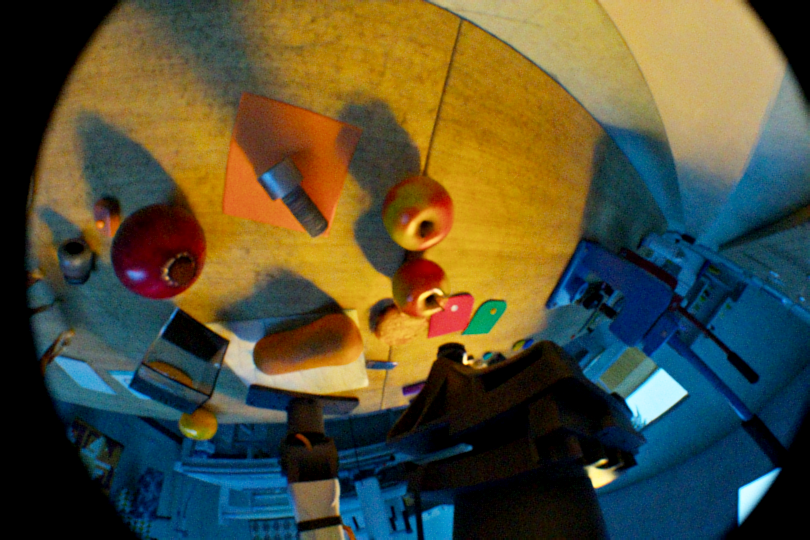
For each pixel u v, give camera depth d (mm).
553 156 229
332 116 131
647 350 247
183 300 137
